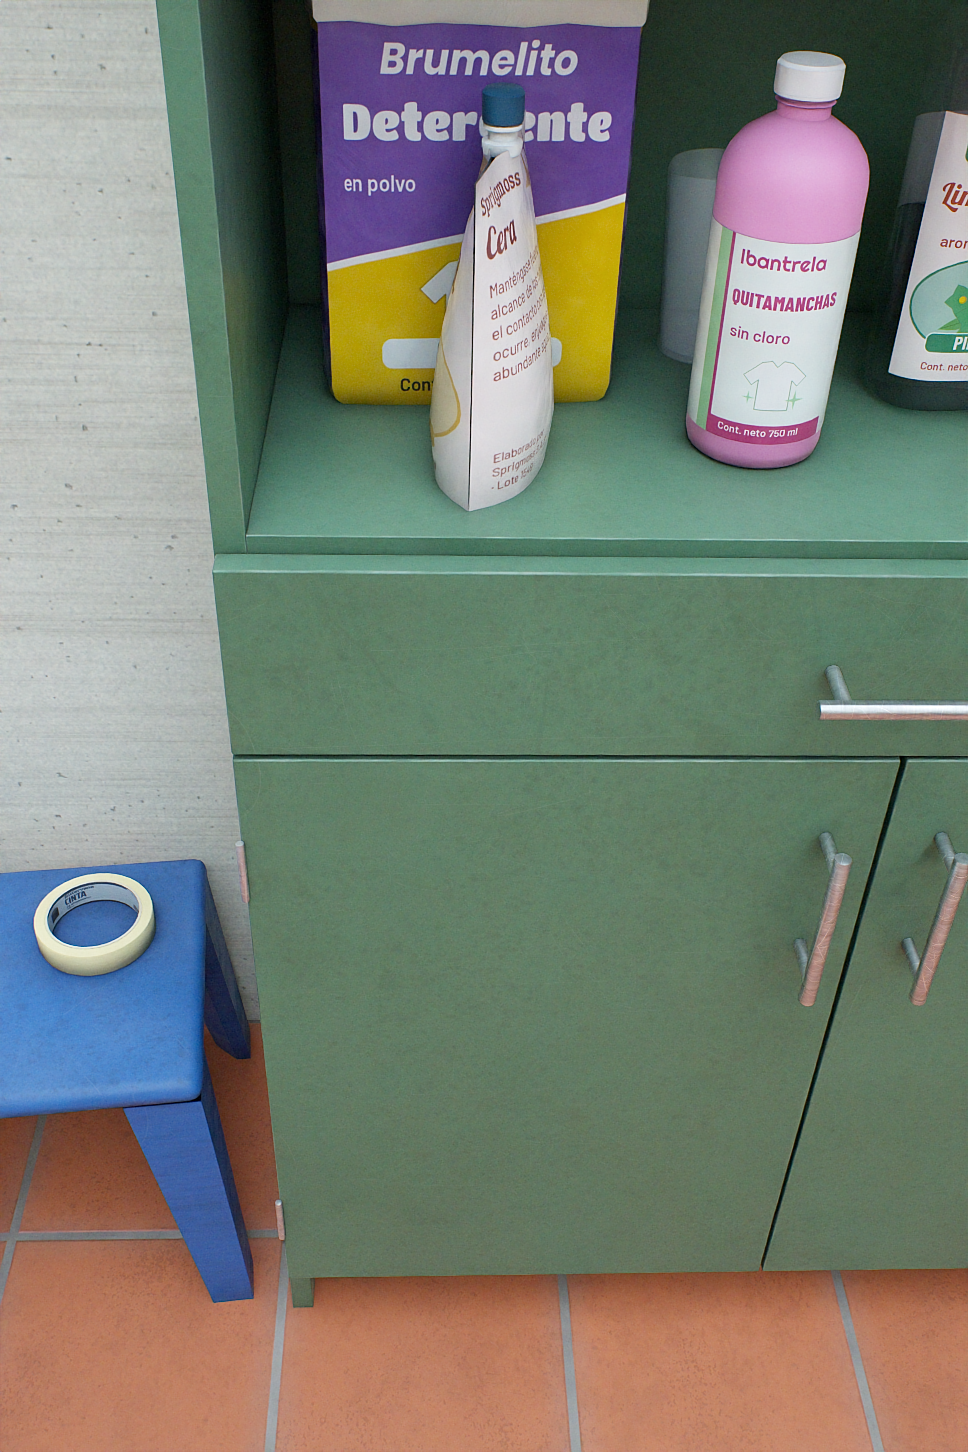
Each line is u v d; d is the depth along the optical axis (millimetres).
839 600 771
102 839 1328
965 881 854
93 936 1208
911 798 864
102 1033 1128
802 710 818
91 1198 1327
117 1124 1391
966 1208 1149
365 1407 1182
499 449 767
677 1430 1175
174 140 628
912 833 883
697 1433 1173
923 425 880
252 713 807
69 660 1198
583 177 800
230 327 695
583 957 945
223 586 753
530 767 839
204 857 1347
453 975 952
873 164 953
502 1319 1246
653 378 921
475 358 725
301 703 804
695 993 972
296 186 950
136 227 972
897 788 862
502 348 733
